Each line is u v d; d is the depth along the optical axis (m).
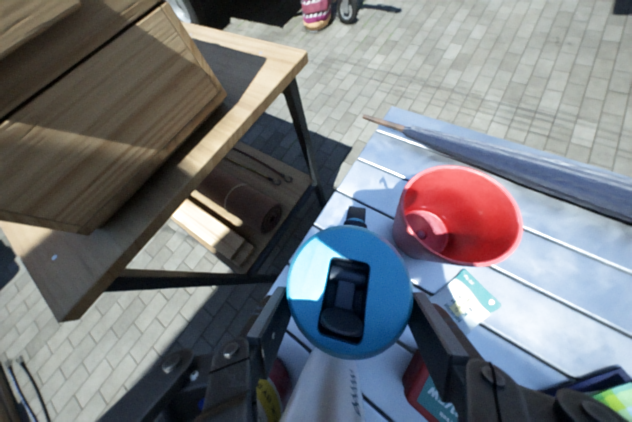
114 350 0.941
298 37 1.725
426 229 0.252
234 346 0.063
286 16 1.896
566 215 0.241
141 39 0.198
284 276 0.266
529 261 0.229
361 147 1.172
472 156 0.264
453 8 1.545
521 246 0.236
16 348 1.021
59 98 0.174
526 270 0.226
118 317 1.001
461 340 0.068
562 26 1.295
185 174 0.284
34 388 0.924
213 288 0.982
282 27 1.830
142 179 0.260
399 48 1.462
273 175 0.824
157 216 0.266
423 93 1.258
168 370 0.057
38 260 0.266
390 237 0.264
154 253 1.112
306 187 0.777
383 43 1.513
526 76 1.185
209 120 0.322
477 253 0.178
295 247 0.998
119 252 0.250
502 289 0.222
